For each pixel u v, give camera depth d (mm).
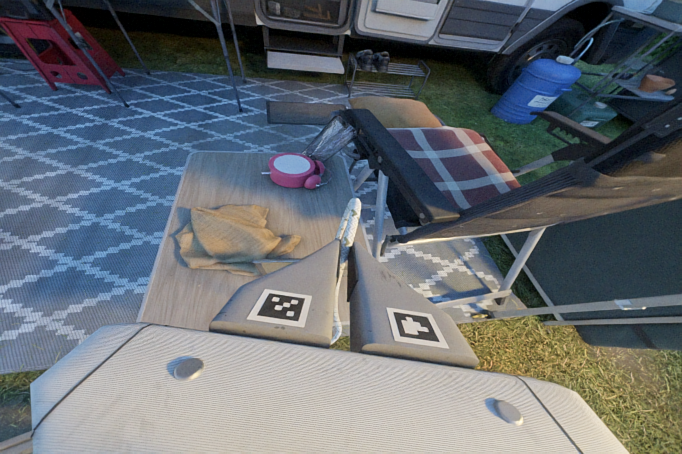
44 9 1164
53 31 1224
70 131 1278
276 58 1647
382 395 53
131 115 1422
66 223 961
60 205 1004
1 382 661
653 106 1999
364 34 1601
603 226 752
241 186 565
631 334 805
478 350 870
